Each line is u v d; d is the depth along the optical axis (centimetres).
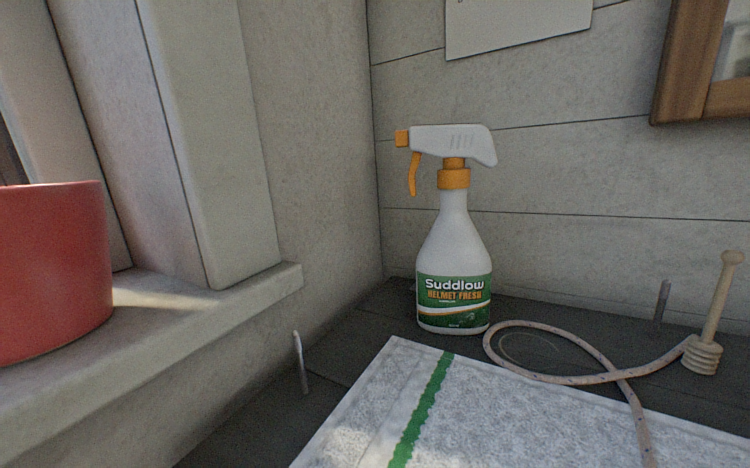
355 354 29.9
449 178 27.6
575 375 25.2
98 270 18.7
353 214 41.9
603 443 19.0
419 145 27.6
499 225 39.2
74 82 25.9
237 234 24.2
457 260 29.1
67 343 17.7
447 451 19.3
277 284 26.0
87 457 18.2
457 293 29.8
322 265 36.8
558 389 23.5
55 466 17.0
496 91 35.0
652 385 23.9
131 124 22.8
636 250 32.4
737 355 26.1
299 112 31.1
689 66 24.9
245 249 25.0
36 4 23.6
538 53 31.9
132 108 22.0
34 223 15.1
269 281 25.4
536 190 35.8
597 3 28.6
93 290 18.4
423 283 30.9
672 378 24.2
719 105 24.7
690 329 30.0
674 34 24.9
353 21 37.9
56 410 14.3
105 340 17.7
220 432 22.2
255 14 25.6
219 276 23.2
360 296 45.7
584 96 31.0
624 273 33.6
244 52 23.3
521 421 20.9
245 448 20.8
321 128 34.3
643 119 29.2
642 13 27.2
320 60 33.2
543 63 32.0
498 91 34.9
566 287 37.1
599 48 29.4
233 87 22.8
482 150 26.7
